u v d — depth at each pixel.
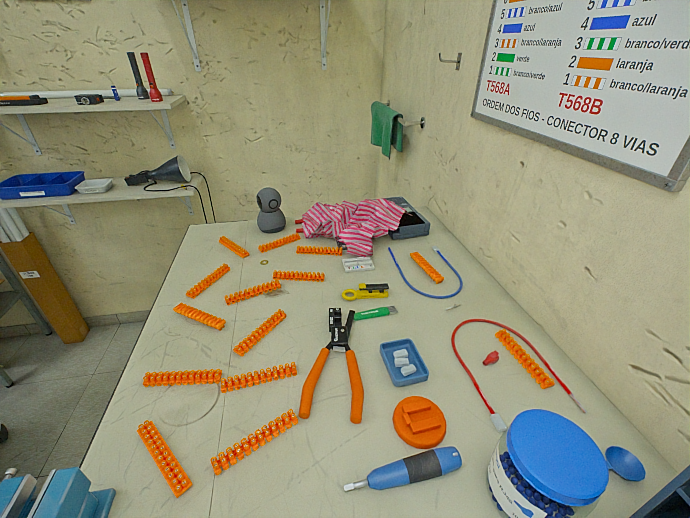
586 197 0.507
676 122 0.373
